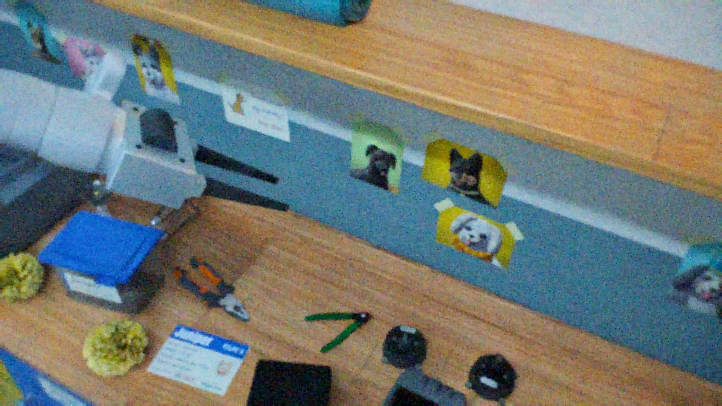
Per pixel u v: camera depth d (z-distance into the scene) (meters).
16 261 1.209
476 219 1.097
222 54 1.161
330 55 0.762
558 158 0.947
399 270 1.254
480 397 1.101
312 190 1.266
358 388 1.108
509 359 1.159
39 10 1.346
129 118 0.649
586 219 0.988
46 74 1.482
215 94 1.236
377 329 1.200
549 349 1.178
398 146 1.084
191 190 0.637
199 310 1.223
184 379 1.111
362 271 1.305
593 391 1.116
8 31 1.453
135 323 1.138
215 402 1.082
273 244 1.356
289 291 1.262
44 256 1.142
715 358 1.026
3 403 1.605
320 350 1.153
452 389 1.071
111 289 1.152
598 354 1.124
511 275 1.138
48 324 1.191
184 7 0.843
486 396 1.098
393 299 1.253
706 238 0.905
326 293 1.260
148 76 1.301
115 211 1.419
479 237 1.119
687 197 0.884
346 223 1.276
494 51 0.778
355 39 0.792
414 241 1.209
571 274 1.069
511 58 0.766
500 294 1.181
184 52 1.208
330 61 0.751
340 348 1.167
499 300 1.170
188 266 1.305
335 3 0.772
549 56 0.772
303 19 0.828
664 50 0.783
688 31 0.756
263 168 1.300
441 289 1.226
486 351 1.171
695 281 0.957
